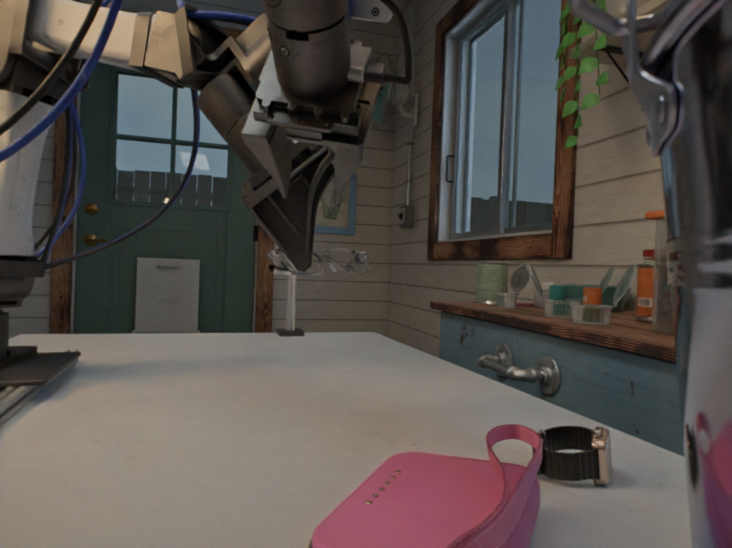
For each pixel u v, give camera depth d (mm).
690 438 141
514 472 340
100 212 2613
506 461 458
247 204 484
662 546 323
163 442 474
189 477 399
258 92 376
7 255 649
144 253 2677
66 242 2554
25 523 322
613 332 741
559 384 830
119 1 366
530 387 910
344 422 555
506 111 1961
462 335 1169
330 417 571
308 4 308
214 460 435
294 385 716
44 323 2552
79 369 767
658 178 1190
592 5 139
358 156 385
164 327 2692
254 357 918
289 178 454
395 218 2982
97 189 2607
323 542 268
